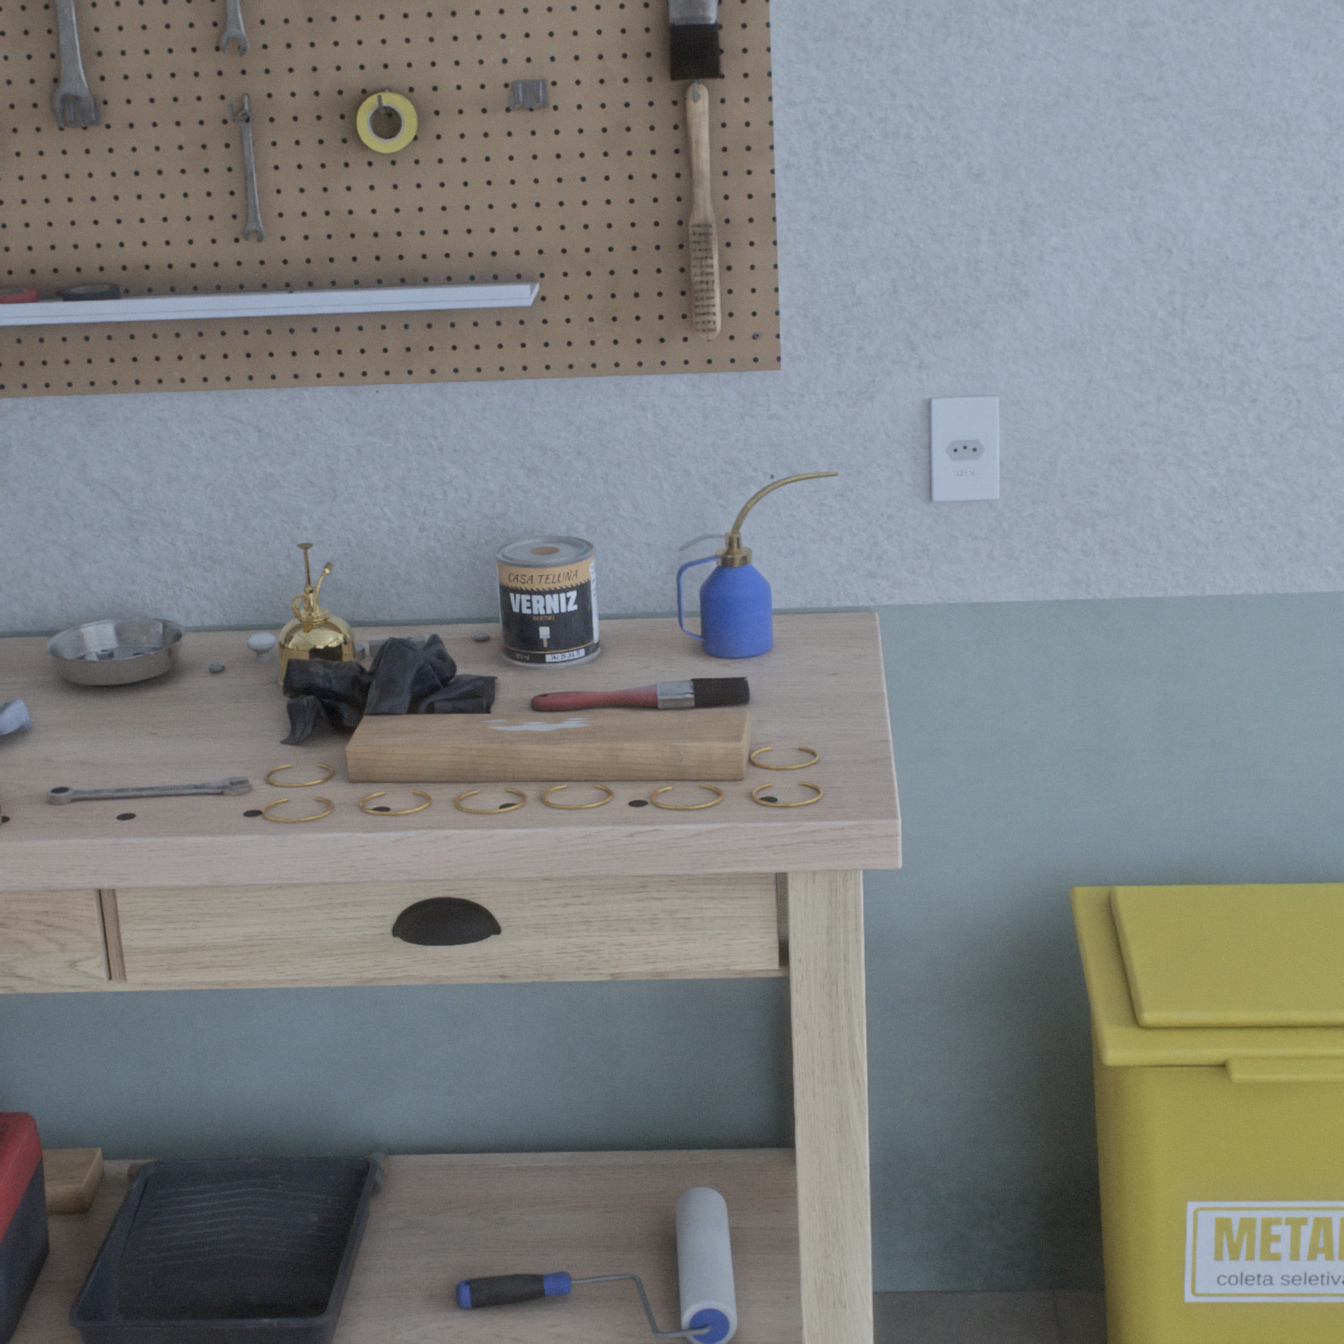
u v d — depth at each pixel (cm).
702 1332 263.3
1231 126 270.1
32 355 281.8
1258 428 280.5
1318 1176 253.7
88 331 280.6
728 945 239.6
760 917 238.5
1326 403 279.3
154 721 263.0
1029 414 281.2
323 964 242.2
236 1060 311.8
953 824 297.4
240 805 239.4
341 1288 268.3
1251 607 287.2
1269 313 276.4
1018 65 269.1
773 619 285.9
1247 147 270.7
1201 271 275.2
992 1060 307.1
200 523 289.6
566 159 272.1
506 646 274.9
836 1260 248.8
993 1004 304.7
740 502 285.9
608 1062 309.5
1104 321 277.5
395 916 240.2
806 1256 248.9
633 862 231.2
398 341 279.4
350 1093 312.5
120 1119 315.1
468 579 290.3
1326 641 288.1
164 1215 287.7
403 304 268.1
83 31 270.1
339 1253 280.3
